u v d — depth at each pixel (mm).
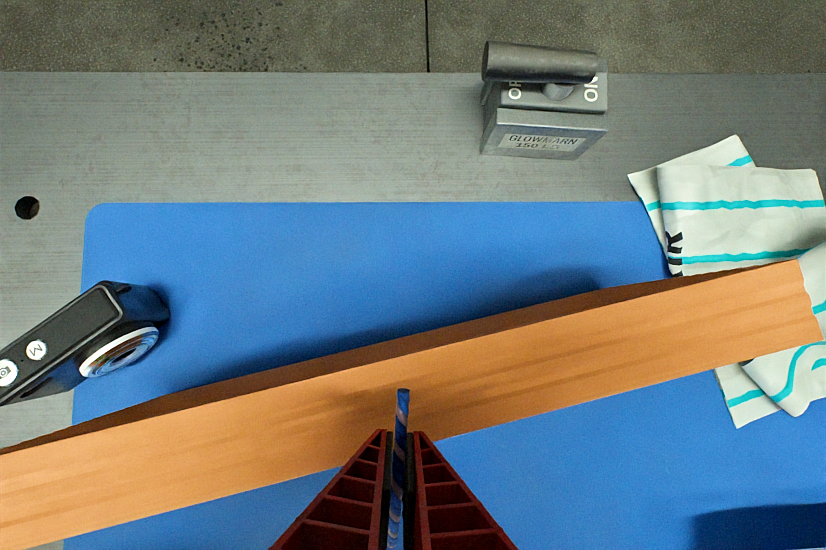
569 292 305
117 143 305
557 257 307
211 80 313
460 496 103
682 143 324
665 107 327
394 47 1238
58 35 1197
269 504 281
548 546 285
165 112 309
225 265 296
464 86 321
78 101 307
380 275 300
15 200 297
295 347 292
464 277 302
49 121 304
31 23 1197
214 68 1207
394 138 314
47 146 302
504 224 308
